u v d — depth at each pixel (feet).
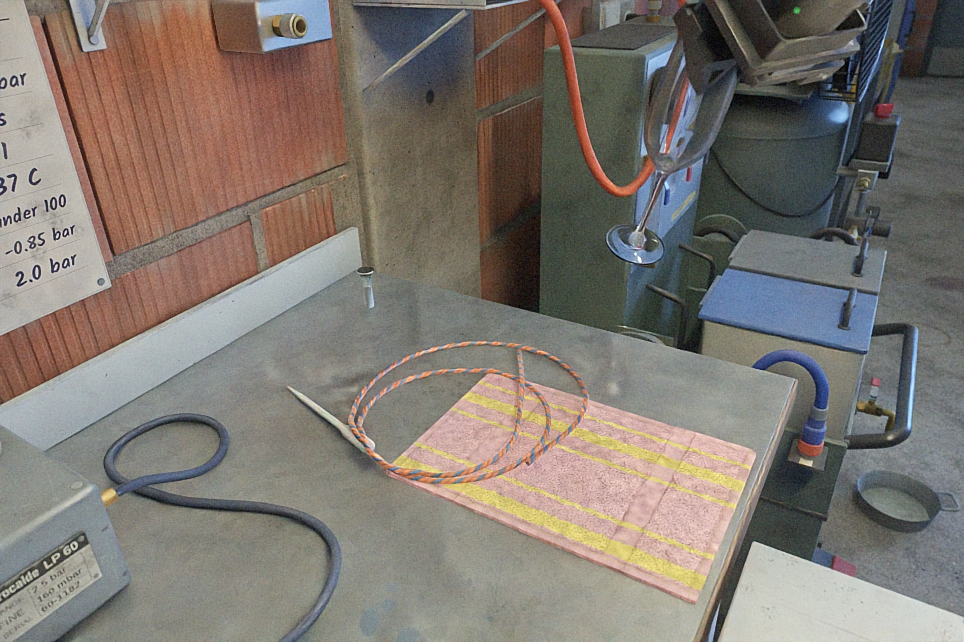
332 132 3.125
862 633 1.559
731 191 5.161
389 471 2.049
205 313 2.599
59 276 2.213
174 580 1.744
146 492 1.991
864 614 1.601
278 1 2.421
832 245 4.358
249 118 2.717
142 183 2.399
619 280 3.739
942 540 5.505
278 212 2.958
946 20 19.868
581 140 2.842
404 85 3.364
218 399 2.414
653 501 1.914
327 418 2.261
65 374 2.213
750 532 4.020
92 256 2.290
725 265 4.875
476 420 2.249
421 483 2.003
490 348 2.652
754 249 4.340
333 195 3.219
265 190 2.873
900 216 11.341
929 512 5.722
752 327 3.544
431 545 1.818
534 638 1.573
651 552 1.761
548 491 1.960
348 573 1.747
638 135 3.358
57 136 2.110
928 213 11.418
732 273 4.058
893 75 15.670
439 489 1.979
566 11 4.759
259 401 2.397
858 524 5.674
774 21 1.491
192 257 2.652
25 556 1.453
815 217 5.301
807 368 3.270
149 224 2.457
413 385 2.453
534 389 2.361
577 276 3.858
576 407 2.294
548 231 3.827
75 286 2.264
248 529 1.885
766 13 1.449
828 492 3.661
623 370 2.496
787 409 2.288
